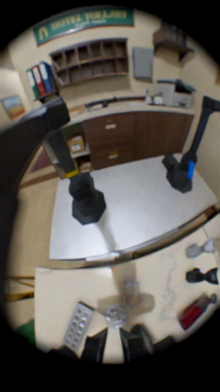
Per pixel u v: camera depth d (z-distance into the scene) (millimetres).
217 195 746
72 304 179
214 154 721
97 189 547
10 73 1160
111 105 980
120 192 521
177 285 164
